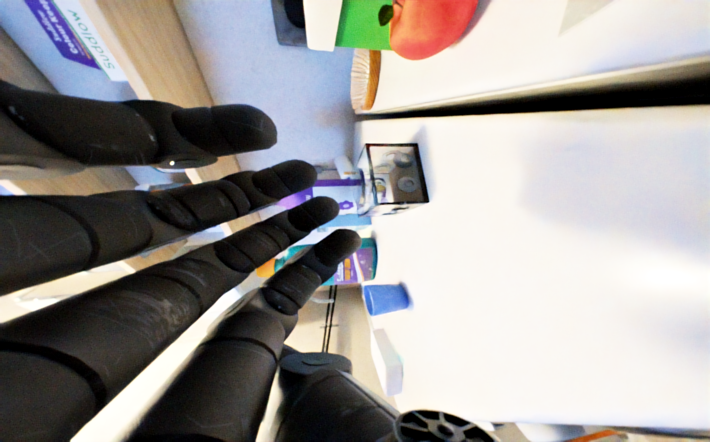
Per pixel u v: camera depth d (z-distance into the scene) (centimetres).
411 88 22.6
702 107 6.1
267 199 9.7
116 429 75.1
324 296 134.7
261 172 9.5
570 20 8.5
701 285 6.2
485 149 13.5
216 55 46.8
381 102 32.6
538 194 10.5
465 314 17.2
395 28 13.9
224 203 8.2
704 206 6.0
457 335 18.5
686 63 7.4
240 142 6.9
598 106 21.7
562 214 9.6
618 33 7.3
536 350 11.4
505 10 11.3
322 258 10.9
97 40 31.1
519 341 12.4
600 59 8.0
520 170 11.3
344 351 102.4
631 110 7.4
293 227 11.3
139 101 5.7
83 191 50.2
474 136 14.4
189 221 7.3
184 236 7.4
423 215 22.6
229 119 6.4
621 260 7.8
